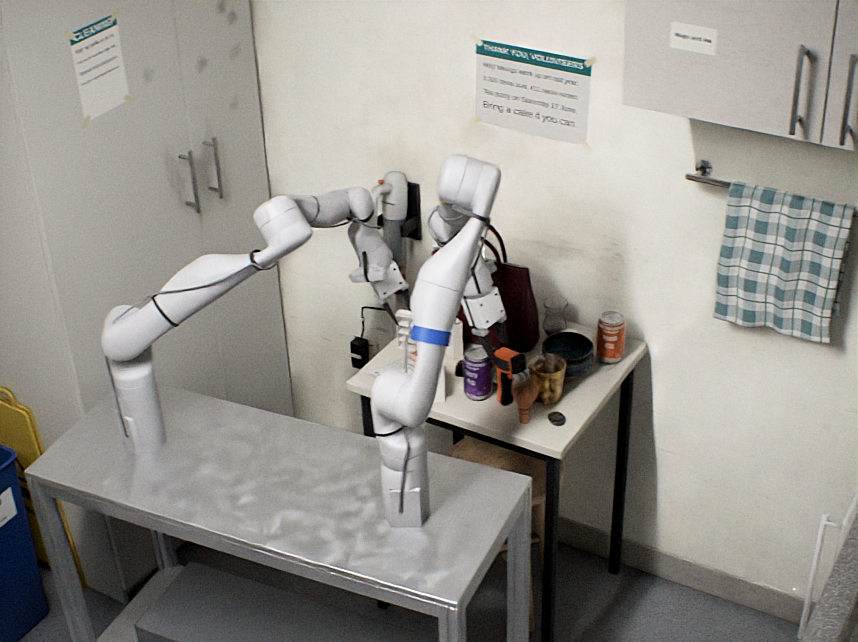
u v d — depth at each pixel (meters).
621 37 2.625
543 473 3.012
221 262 2.446
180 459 2.643
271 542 2.408
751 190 2.563
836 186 2.530
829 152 2.502
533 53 2.758
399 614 3.246
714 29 2.180
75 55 2.613
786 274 2.598
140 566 3.287
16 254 2.769
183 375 3.249
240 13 3.067
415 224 3.154
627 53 2.296
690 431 3.047
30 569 3.153
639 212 2.819
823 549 3.004
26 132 2.550
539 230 2.992
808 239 2.550
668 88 2.288
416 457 2.351
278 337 3.602
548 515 2.766
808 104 2.156
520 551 2.628
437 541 2.397
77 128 2.679
